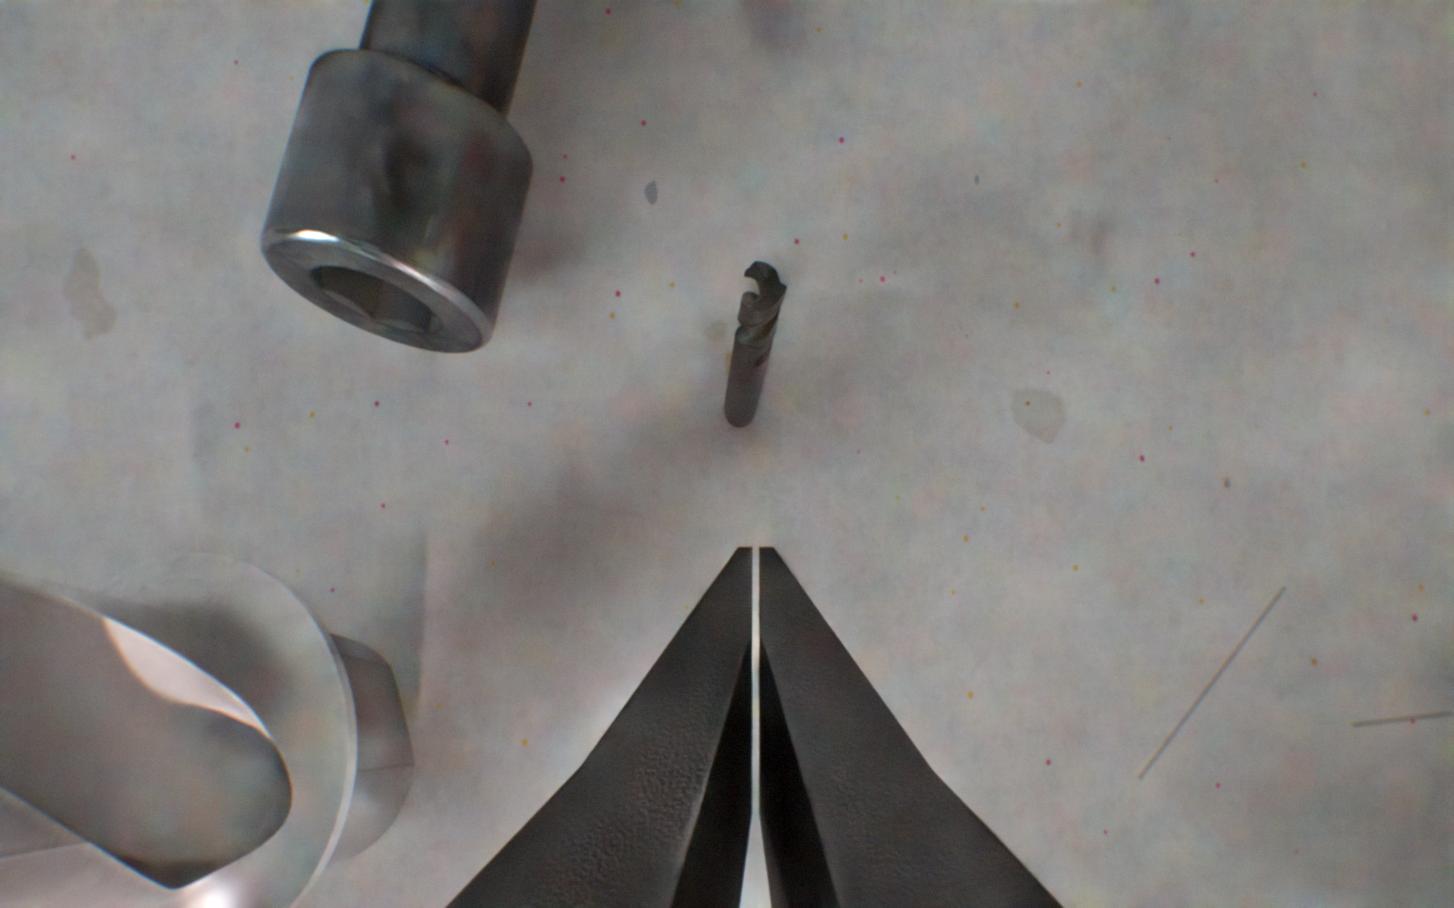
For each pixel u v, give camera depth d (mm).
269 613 152
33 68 231
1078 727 221
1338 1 244
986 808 218
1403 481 230
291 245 193
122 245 227
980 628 223
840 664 103
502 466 223
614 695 218
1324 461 230
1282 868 218
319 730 150
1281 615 225
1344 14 244
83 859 101
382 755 192
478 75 204
